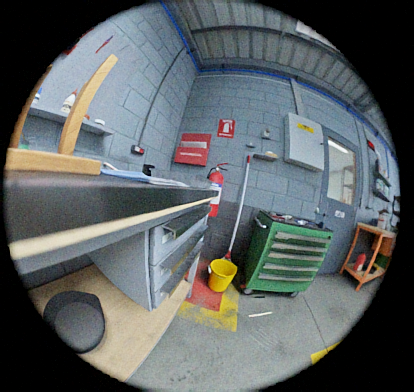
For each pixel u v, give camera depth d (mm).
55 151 243
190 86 1267
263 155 1021
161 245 241
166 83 842
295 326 316
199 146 1265
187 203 225
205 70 1175
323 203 903
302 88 812
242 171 1197
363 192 588
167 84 863
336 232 817
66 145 67
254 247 946
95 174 109
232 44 758
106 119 478
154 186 120
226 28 431
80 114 68
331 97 592
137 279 224
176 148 1406
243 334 380
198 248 545
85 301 232
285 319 421
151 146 1013
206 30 511
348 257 639
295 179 1022
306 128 808
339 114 632
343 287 412
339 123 672
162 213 149
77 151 382
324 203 898
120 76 389
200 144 1247
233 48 842
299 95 825
